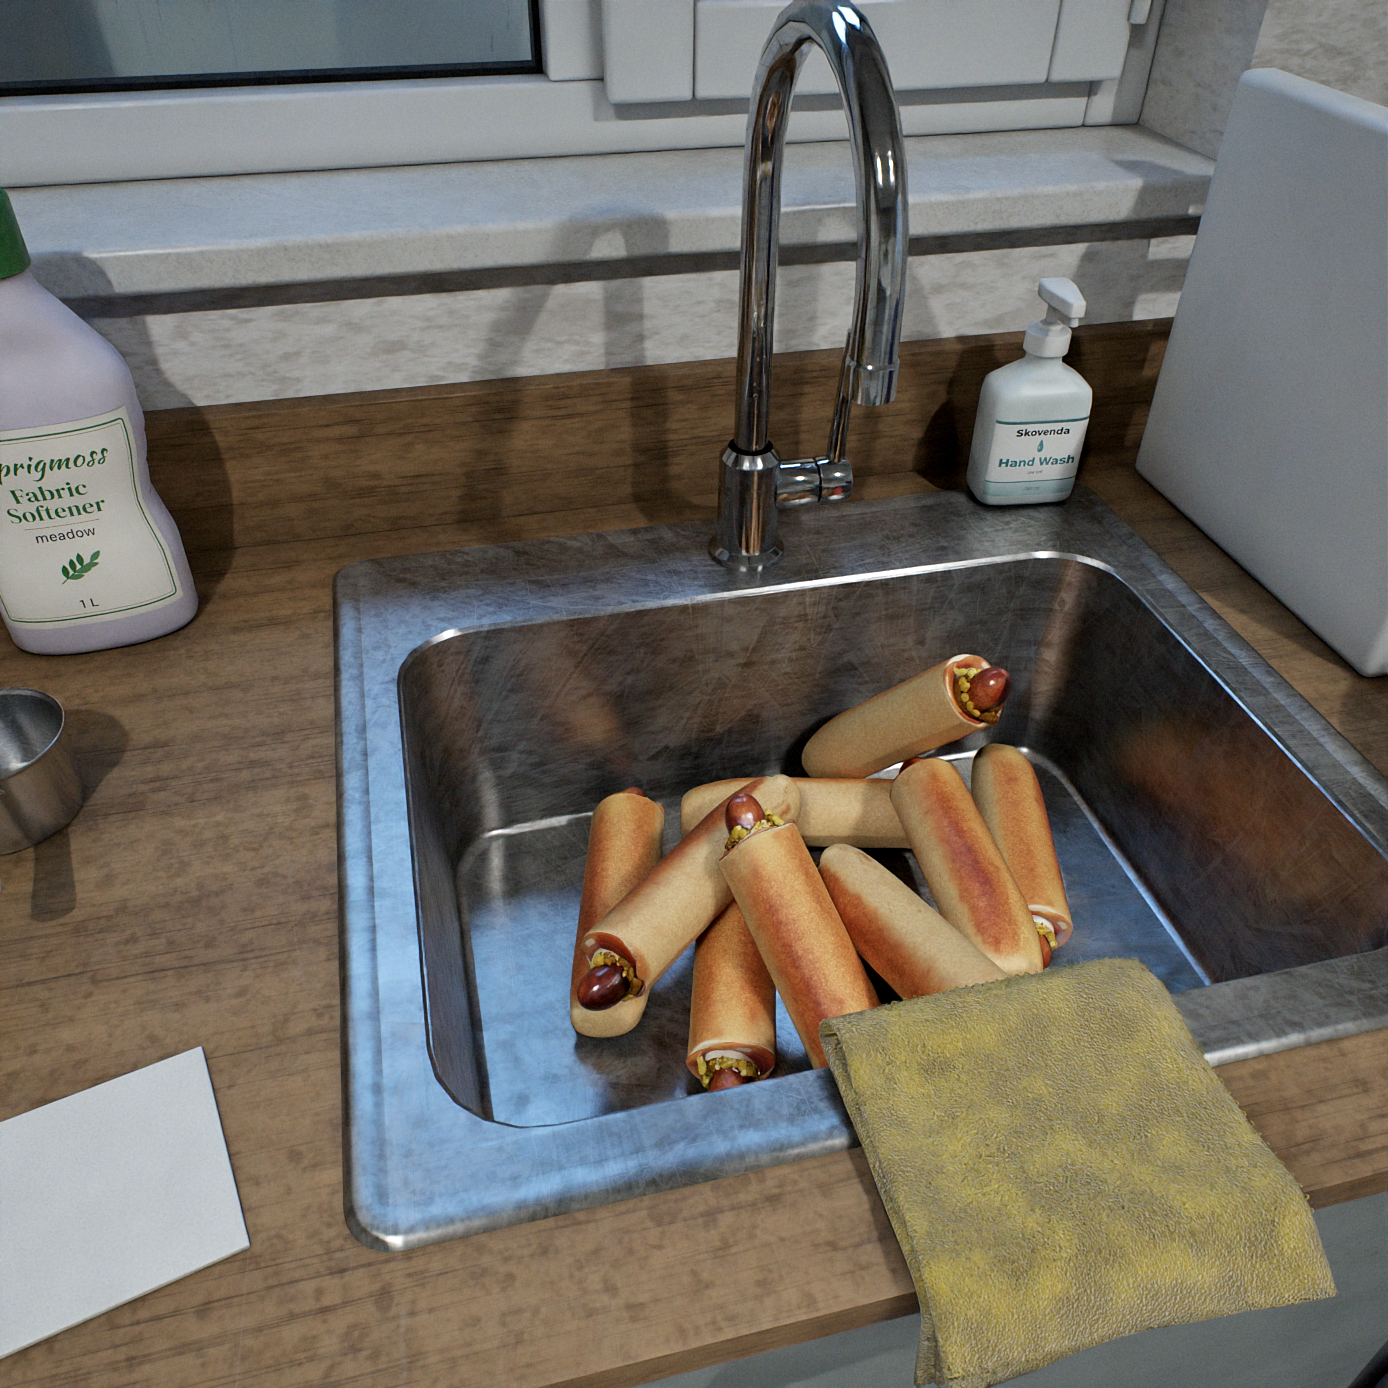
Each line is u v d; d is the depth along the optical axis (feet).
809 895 2.239
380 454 2.720
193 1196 1.541
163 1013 1.770
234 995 1.796
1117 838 2.818
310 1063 1.706
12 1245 1.489
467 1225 1.512
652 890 2.293
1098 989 1.734
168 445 2.591
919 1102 1.613
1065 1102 1.623
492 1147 1.598
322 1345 1.408
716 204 2.577
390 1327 1.424
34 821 2.005
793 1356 1.778
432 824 2.442
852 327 1.811
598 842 2.627
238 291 2.500
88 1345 1.406
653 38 2.672
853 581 2.695
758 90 2.096
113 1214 1.522
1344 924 2.146
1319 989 1.813
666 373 2.773
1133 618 2.681
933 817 2.467
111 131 2.595
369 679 2.385
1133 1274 1.463
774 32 1.962
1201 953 2.550
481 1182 1.560
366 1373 1.384
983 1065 1.651
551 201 2.583
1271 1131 1.636
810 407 2.911
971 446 2.955
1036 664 2.944
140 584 2.398
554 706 2.689
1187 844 2.564
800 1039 2.242
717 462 2.943
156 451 2.593
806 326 2.856
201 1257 1.480
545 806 2.844
